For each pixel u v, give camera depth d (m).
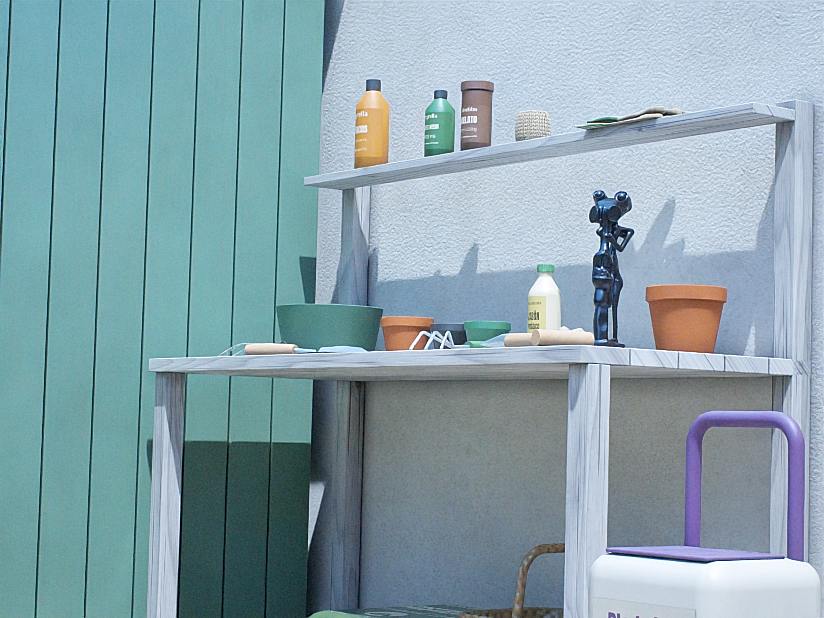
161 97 4.313
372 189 4.523
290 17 4.544
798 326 3.364
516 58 4.115
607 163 3.857
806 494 3.360
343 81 4.653
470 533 4.139
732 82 3.588
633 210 3.785
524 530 3.993
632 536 3.728
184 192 4.341
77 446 4.146
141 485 4.242
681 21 3.709
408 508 4.326
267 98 4.493
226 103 4.421
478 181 4.195
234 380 4.405
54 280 4.127
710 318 3.348
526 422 4.010
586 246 3.892
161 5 4.322
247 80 4.460
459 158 3.982
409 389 4.352
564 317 3.933
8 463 4.043
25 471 4.067
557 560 3.903
